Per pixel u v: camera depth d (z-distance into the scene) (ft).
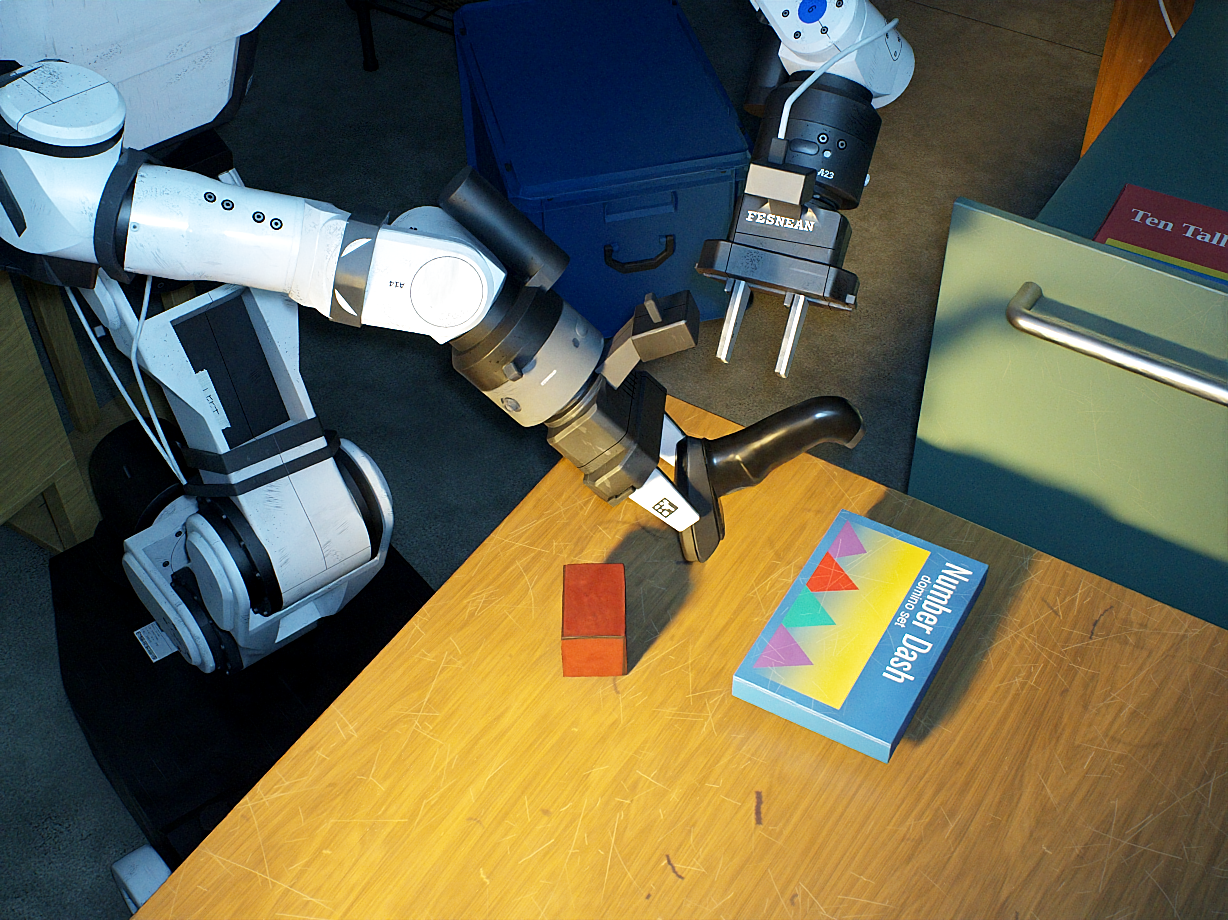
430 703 4.150
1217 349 4.225
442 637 4.302
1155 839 3.826
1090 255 4.266
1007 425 4.801
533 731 4.082
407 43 11.171
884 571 4.245
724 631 4.295
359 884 3.788
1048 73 10.728
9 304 6.350
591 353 3.703
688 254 8.677
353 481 5.302
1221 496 4.516
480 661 4.242
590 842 3.853
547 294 3.677
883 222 9.625
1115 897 3.721
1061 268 4.343
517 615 4.349
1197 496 4.564
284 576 5.205
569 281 8.615
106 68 4.100
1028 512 4.974
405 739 4.074
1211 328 4.195
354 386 8.707
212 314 5.109
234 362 5.187
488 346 3.618
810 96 3.891
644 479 3.747
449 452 8.336
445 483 8.179
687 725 4.085
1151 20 7.861
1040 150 10.110
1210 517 4.584
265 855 3.848
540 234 3.656
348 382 8.730
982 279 4.516
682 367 8.757
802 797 3.928
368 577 5.809
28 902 6.562
